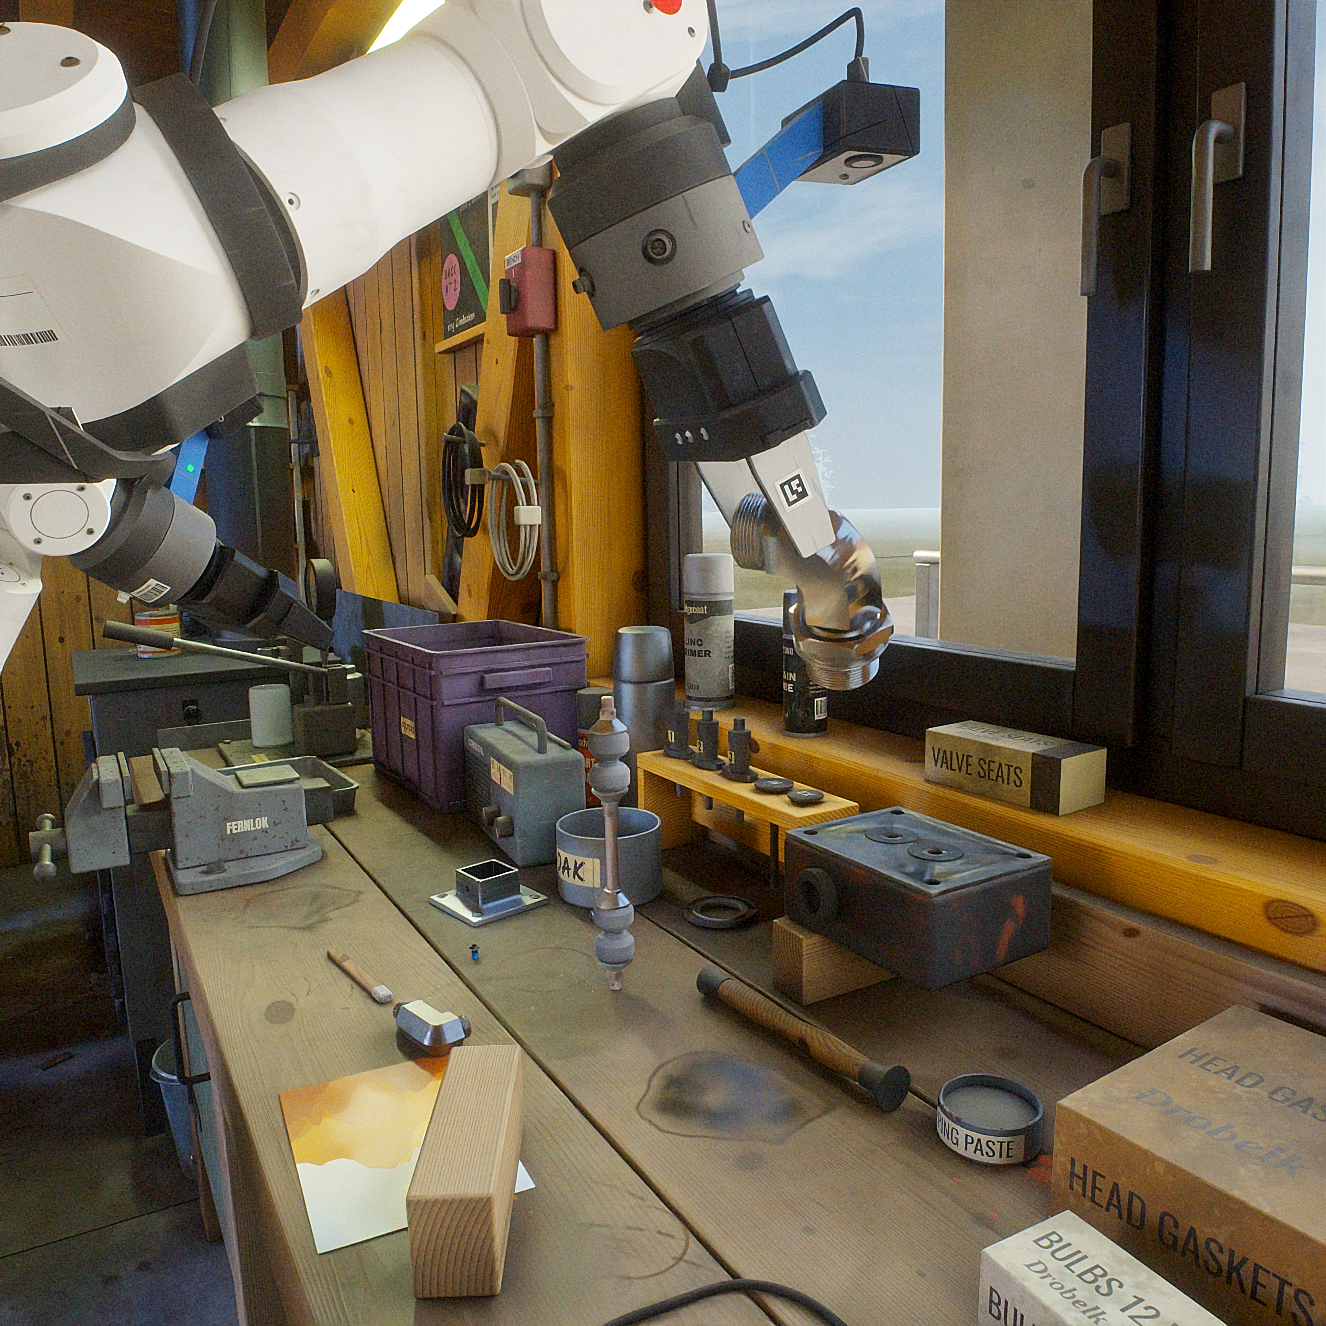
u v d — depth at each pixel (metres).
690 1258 0.543
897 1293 0.514
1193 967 0.701
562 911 1.027
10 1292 1.628
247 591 0.827
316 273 0.360
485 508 1.911
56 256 0.306
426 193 0.390
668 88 0.461
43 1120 2.112
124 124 0.308
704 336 0.473
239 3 2.068
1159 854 0.757
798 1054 0.749
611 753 0.814
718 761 1.111
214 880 1.092
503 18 0.387
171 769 1.085
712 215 0.464
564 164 0.474
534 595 1.998
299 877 1.134
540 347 1.551
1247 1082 0.563
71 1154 1.997
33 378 0.338
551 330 1.526
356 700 1.729
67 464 0.349
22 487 0.661
